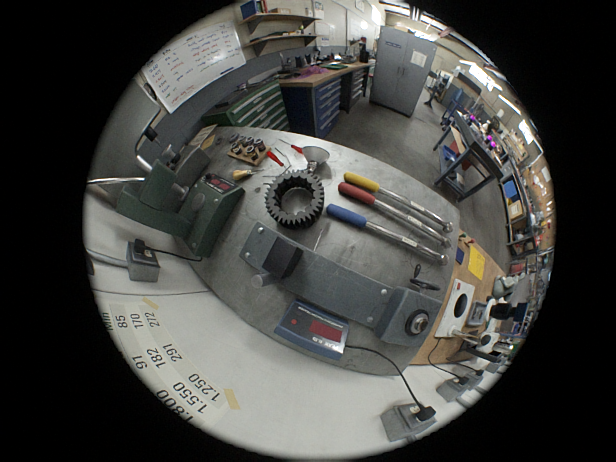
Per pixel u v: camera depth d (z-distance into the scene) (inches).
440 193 52.50
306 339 8.69
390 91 58.98
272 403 3.37
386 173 17.09
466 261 15.94
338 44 41.06
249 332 11.46
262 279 8.22
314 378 8.01
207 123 26.53
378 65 42.89
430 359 10.95
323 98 39.33
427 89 111.29
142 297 3.41
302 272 12.90
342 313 11.53
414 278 10.78
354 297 11.94
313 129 47.92
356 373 10.08
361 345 11.14
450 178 45.59
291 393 5.13
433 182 54.43
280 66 32.95
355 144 61.99
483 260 15.16
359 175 15.75
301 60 31.92
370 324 10.95
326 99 41.43
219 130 23.88
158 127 12.15
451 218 14.72
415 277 10.81
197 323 7.31
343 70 32.78
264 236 14.09
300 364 9.77
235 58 16.02
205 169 19.73
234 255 14.79
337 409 3.86
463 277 15.16
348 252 14.40
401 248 14.14
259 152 18.56
